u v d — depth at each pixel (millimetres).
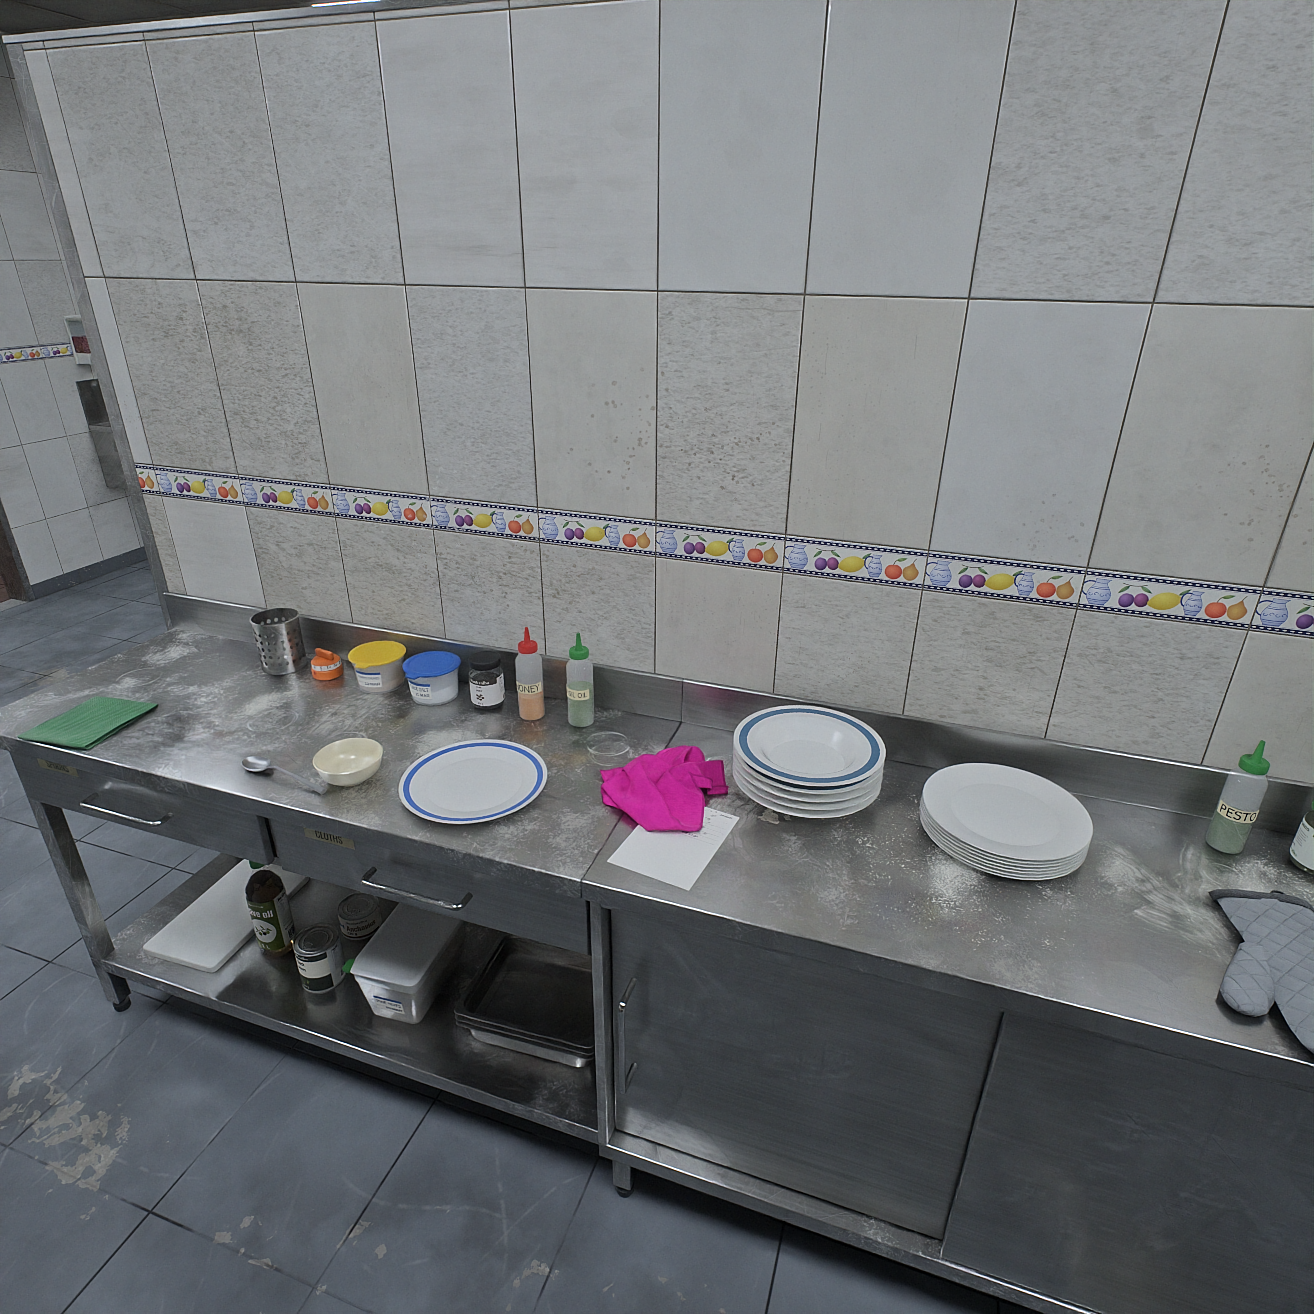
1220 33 1065
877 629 1549
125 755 1613
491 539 1748
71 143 1688
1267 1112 1107
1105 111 1133
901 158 1232
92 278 1811
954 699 1556
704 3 1234
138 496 2033
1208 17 1062
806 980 1321
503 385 1594
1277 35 1048
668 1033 1482
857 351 1362
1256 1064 1041
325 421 1764
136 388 1897
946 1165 1388
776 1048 1407
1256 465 1245
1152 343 1224
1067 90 1137
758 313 1388
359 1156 1792
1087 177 1169
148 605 4556
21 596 4581
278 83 1496
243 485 1911
